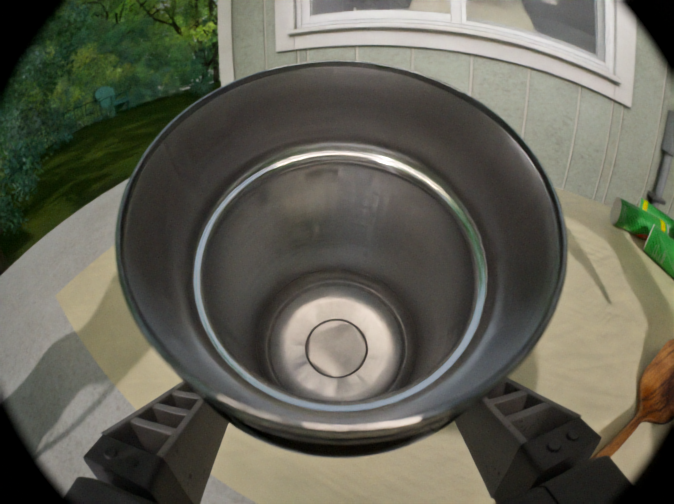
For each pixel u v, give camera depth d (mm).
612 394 164
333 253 143
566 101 657
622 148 611
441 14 691
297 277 152
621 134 588
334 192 107
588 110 626
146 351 238
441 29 694
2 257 1009
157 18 6662
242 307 113
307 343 150
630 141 576
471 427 79
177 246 57
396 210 106
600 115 607
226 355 53
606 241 389
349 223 122
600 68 513
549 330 251
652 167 555
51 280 316
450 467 156
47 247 406
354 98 70
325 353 148
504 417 63
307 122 76
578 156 734
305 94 68
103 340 239
